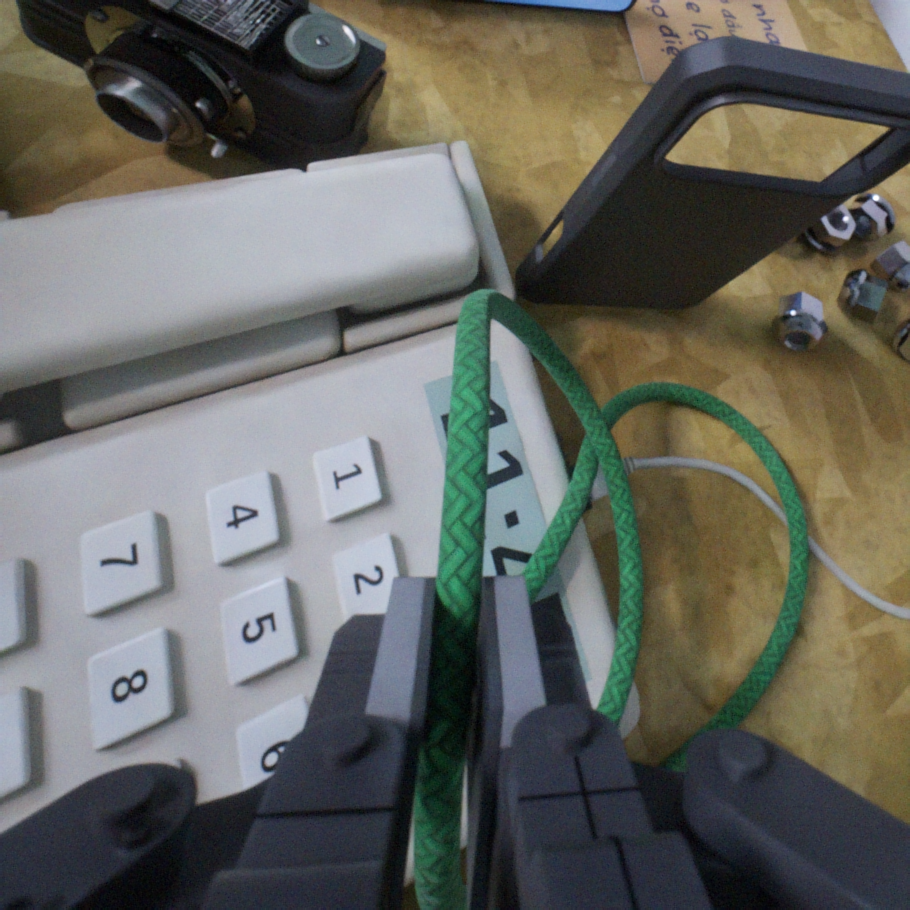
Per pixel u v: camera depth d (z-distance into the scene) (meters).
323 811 0.066
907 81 0.187
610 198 0.213
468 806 0.096
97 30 0.247
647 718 0.234
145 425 0.192
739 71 0.166
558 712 0.081
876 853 0.067
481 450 0.122
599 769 0.075
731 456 0.291
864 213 0.365
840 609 0.276
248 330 0.212
